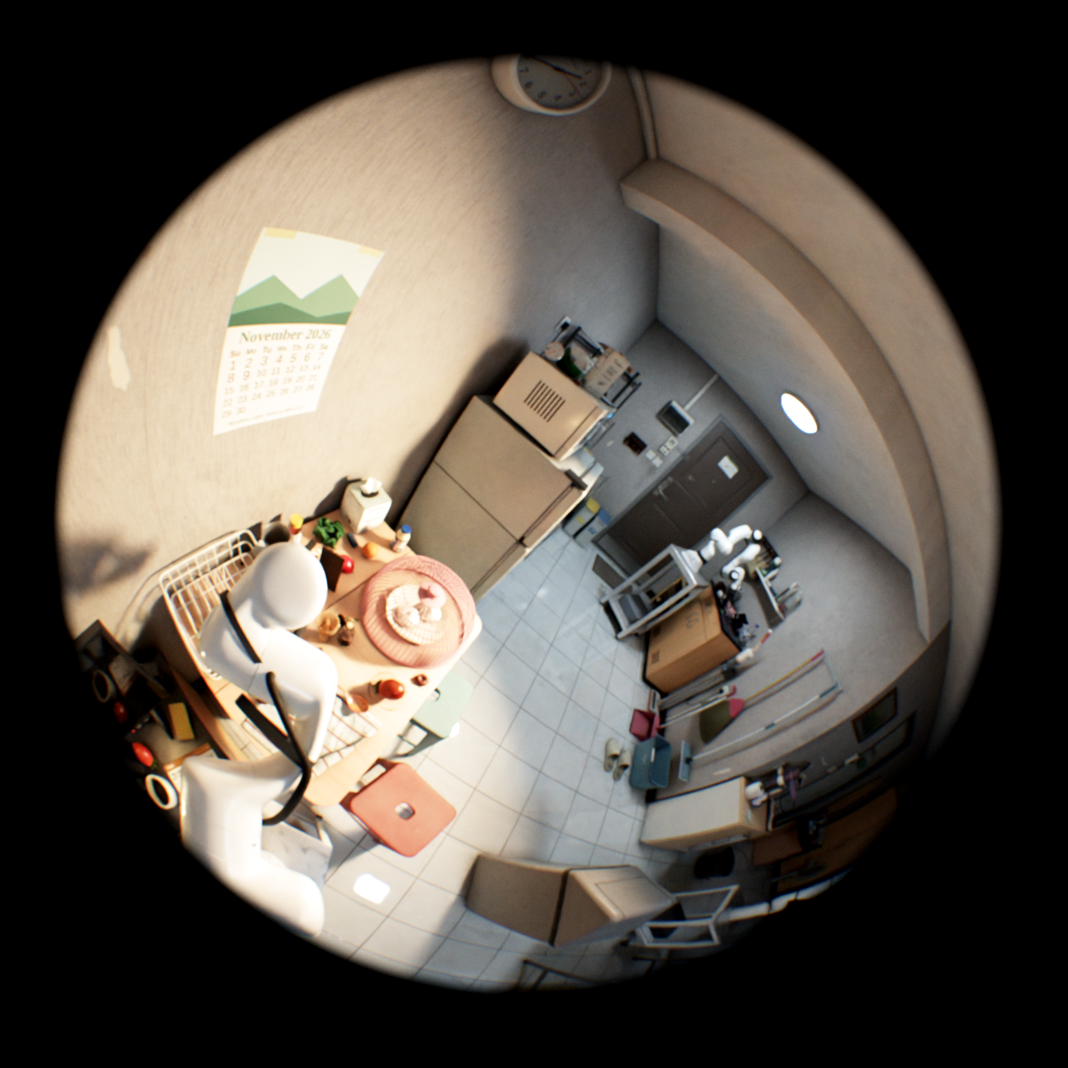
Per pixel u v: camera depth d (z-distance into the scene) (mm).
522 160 325
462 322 759
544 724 1664
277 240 197
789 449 2301
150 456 223
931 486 409
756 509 2879
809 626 1567
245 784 102
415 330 645
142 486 226
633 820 1369
